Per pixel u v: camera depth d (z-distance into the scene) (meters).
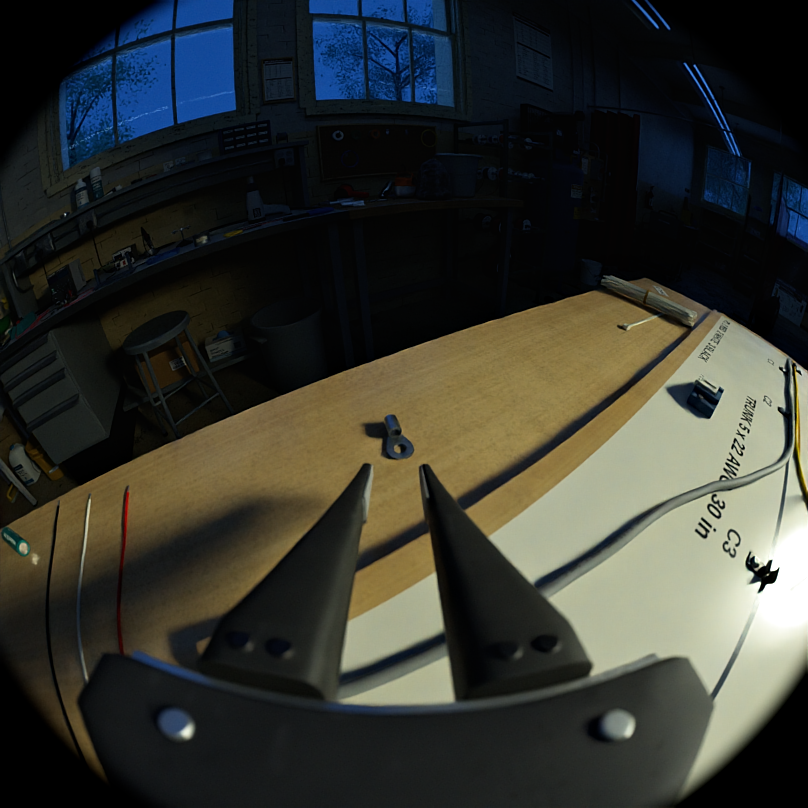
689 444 0.186
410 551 0.150
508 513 0.162
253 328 1.518
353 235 1.426
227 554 0.158
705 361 0.273
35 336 0.737
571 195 2.208
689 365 0.266
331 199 1.860
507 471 0.199
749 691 0.054
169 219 1.378
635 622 0.107
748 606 0.090
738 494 0.146
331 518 0.102
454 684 0.053
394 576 0.140
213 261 1.678
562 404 0.245
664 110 2.851
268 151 1.309
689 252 4.788
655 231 3.443
